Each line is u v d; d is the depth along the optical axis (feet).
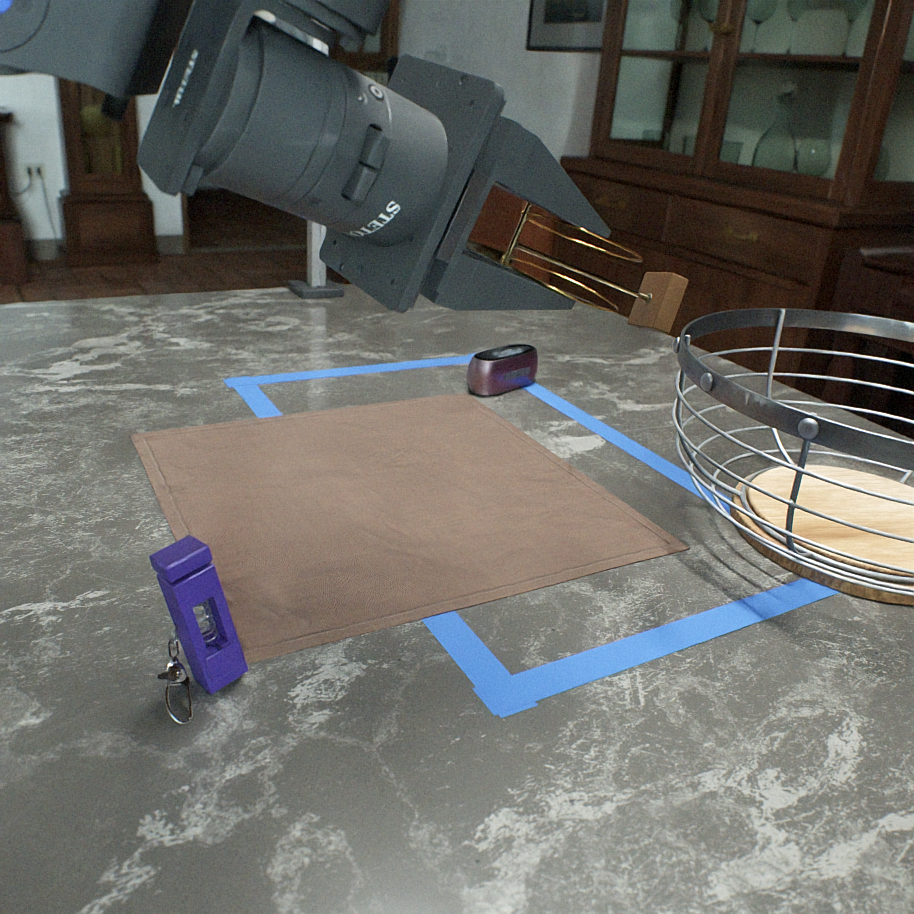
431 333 3.228
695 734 1.304
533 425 2.438
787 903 1.032
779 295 6.282
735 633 1.560
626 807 1.160
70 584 1.547
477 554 1.748
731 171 6.803
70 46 0.871
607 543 1.828
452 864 1.054
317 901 0.992
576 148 10.074
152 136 1.006
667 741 1.285
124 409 2.328
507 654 1.456
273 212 20.579
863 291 5.010
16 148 13.515
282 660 1.397
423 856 1.062
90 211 13.736
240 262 15.186
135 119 13.642
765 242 6.315
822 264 5.916
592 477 2.142
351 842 1.074
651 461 2.261
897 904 1.038
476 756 1.229
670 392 2.797
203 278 13.890
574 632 1.528
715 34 6.712
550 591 1.647
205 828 1.075
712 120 6.886
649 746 1.273
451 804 1.144
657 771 1.226
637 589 1.676
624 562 1.760
